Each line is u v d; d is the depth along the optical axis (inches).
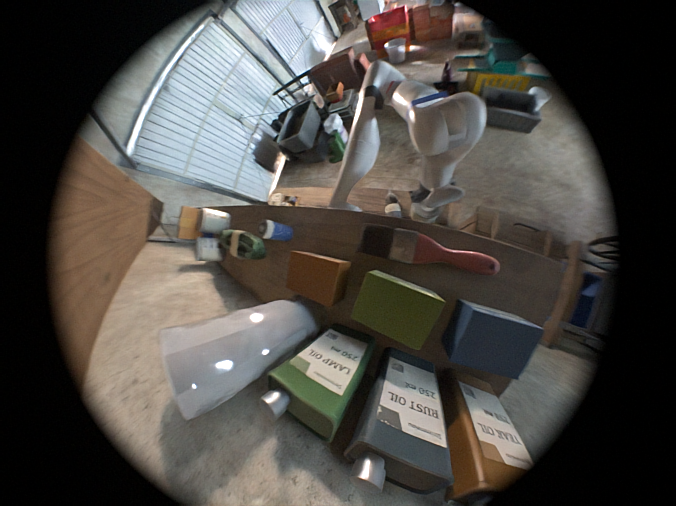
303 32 42.90
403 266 6.38
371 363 7.01
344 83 56.54
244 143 61.99
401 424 2.53
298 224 9.79
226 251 16.89
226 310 9.49
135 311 4.79
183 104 29.10
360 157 11.95
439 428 2.24
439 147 5.00
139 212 9.59
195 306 8.29
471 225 21.93
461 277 5.01
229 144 55.98
